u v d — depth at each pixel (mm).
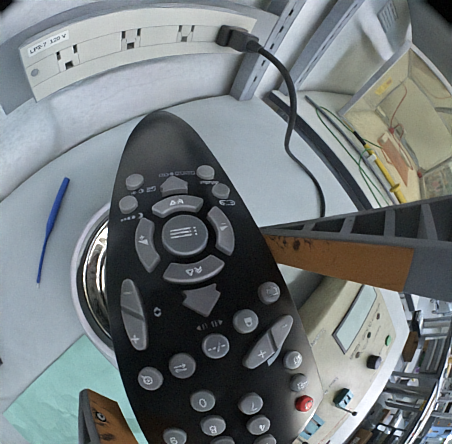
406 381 1140
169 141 85
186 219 61
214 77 270
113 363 148
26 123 116
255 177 260
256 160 271
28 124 119
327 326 168
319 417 123
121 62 91
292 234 61
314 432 115
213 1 85
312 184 292
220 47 126
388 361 244
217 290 54
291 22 141
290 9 112
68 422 95
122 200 62
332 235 51
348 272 51
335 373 154
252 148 277
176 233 57
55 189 177
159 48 97
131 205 62
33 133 136
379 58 375
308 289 233
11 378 83
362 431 655
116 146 216
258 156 275
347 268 50
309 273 240
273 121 319
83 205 185
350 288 190
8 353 97
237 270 58
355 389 154
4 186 146
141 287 51
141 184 69
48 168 180
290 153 253
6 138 102
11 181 154
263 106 330
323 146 370
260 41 175
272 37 171
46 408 90
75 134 198
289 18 132
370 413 777
